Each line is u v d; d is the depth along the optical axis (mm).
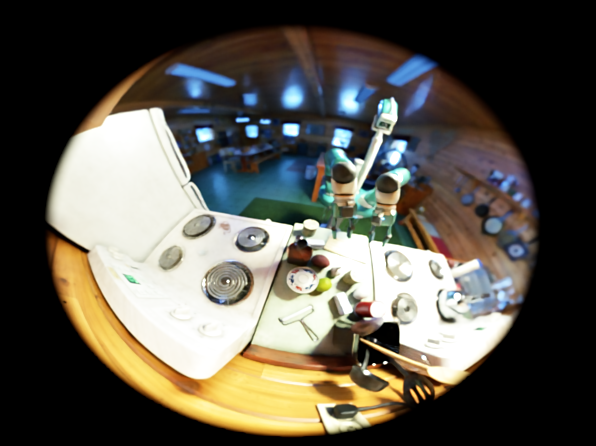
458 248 973
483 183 524
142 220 406
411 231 1790
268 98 1948
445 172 1217
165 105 804
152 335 80
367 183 3151
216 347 116
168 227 590
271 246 586
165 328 102
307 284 397
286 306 397
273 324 343
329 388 92
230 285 419
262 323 342
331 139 5085
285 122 4629
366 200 788
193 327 149
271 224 684
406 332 266
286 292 439
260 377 126
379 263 539
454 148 860
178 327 124
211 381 67
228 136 4788
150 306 134
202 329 148
